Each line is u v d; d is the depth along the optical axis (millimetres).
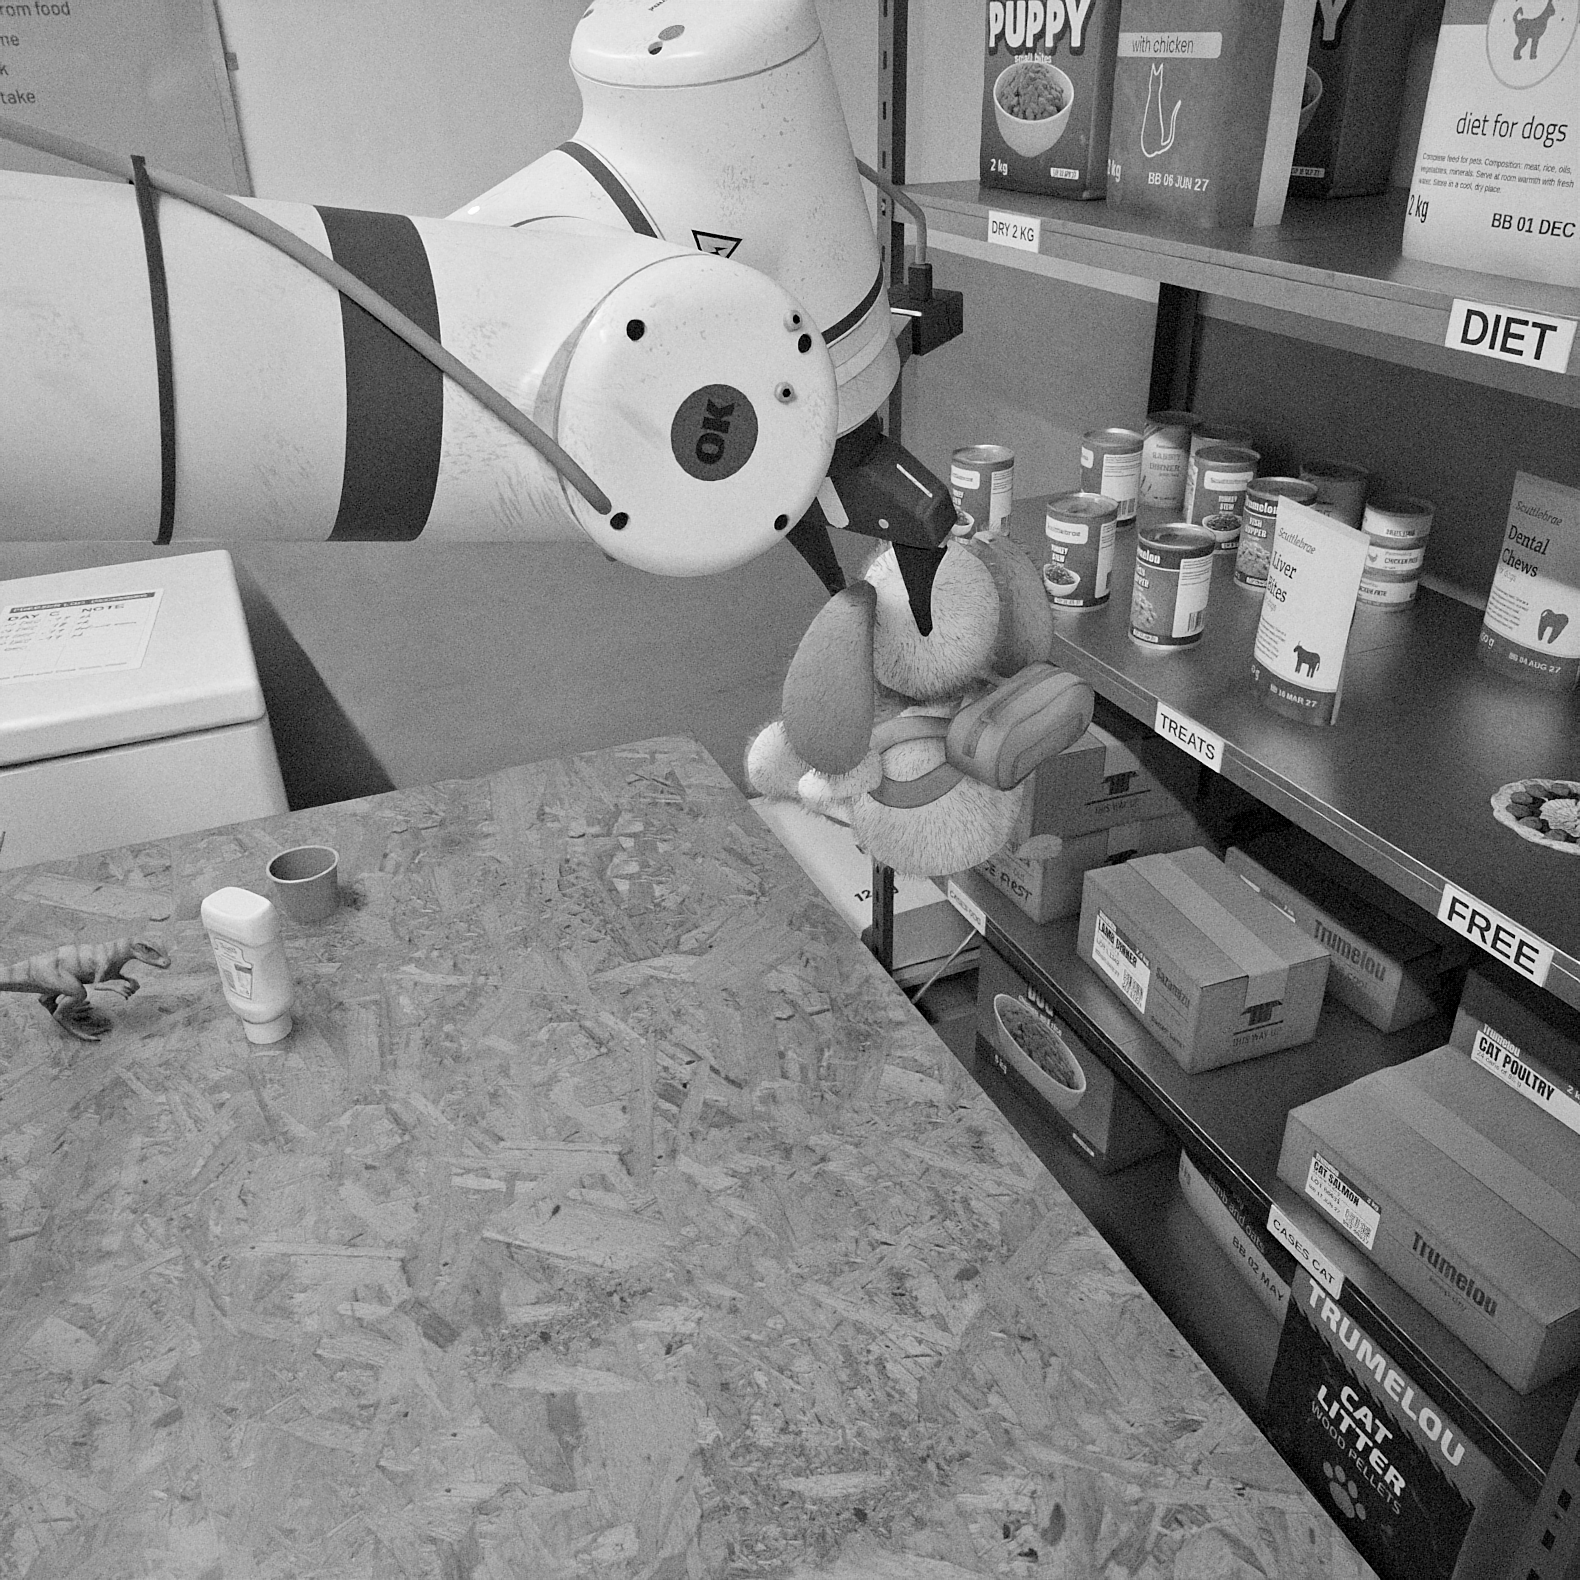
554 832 1613
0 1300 1031
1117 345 1991
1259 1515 859
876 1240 1061
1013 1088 2106
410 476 402
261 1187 1126
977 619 825
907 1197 1099
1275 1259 1691
